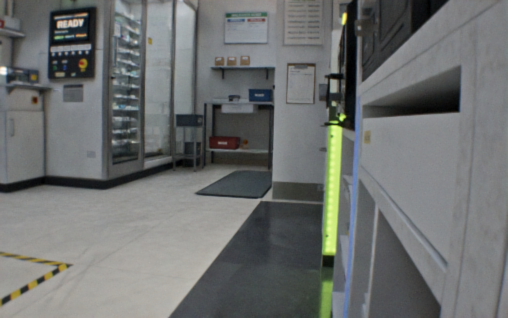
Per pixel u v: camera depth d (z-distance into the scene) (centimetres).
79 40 334.7
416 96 38.3
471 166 15.9
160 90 587.6
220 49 570.1
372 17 54.4
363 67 66.7
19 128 320.9
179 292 146.0
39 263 166.0
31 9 347.9
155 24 580.3
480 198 14.6
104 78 337.8
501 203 12.7
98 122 342.6
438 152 21.4
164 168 483.1
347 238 126.9
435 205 21.5
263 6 552.2
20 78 363.3
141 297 140.1
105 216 254.7
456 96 35.2
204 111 534.4
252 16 555.2
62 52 339.4
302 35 307.4
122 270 164.8
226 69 571.0
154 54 584.6
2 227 216.1
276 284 156.1
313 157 315.1
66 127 349.8
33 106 339.6
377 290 43.2
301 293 147.8
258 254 191.8
